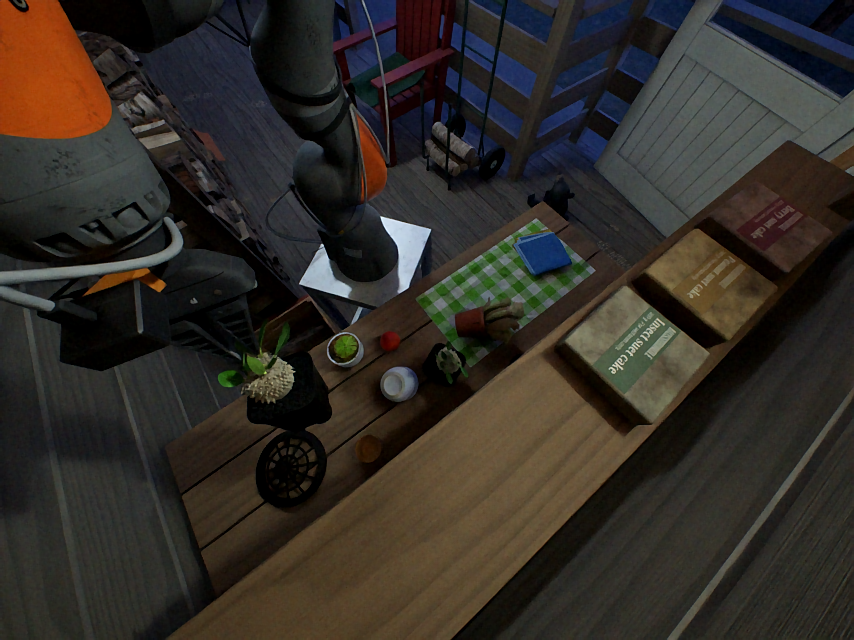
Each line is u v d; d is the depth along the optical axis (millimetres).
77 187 140
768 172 419
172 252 175
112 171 150
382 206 2062
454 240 1938
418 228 1075
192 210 939
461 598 234
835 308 304
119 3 189
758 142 1335
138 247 184
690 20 1356
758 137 1328
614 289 345
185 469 646
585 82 1778
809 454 191
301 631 227
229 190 1821
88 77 139
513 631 234
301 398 347
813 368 253
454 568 242
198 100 2588
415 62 1722
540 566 280
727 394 309
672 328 294
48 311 134
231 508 616
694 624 157
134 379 763
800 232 342
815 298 348
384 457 652
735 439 247
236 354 302
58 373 595
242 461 652
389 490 265
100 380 672
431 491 264
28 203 131
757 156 1358
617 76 1835
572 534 289
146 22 204
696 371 278
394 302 806
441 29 3036
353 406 697
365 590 236
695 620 158
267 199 2101
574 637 194
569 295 809
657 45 1597
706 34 1329
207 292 228
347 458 652
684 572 182
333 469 644
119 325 151
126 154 157
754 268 344
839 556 136
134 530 543
